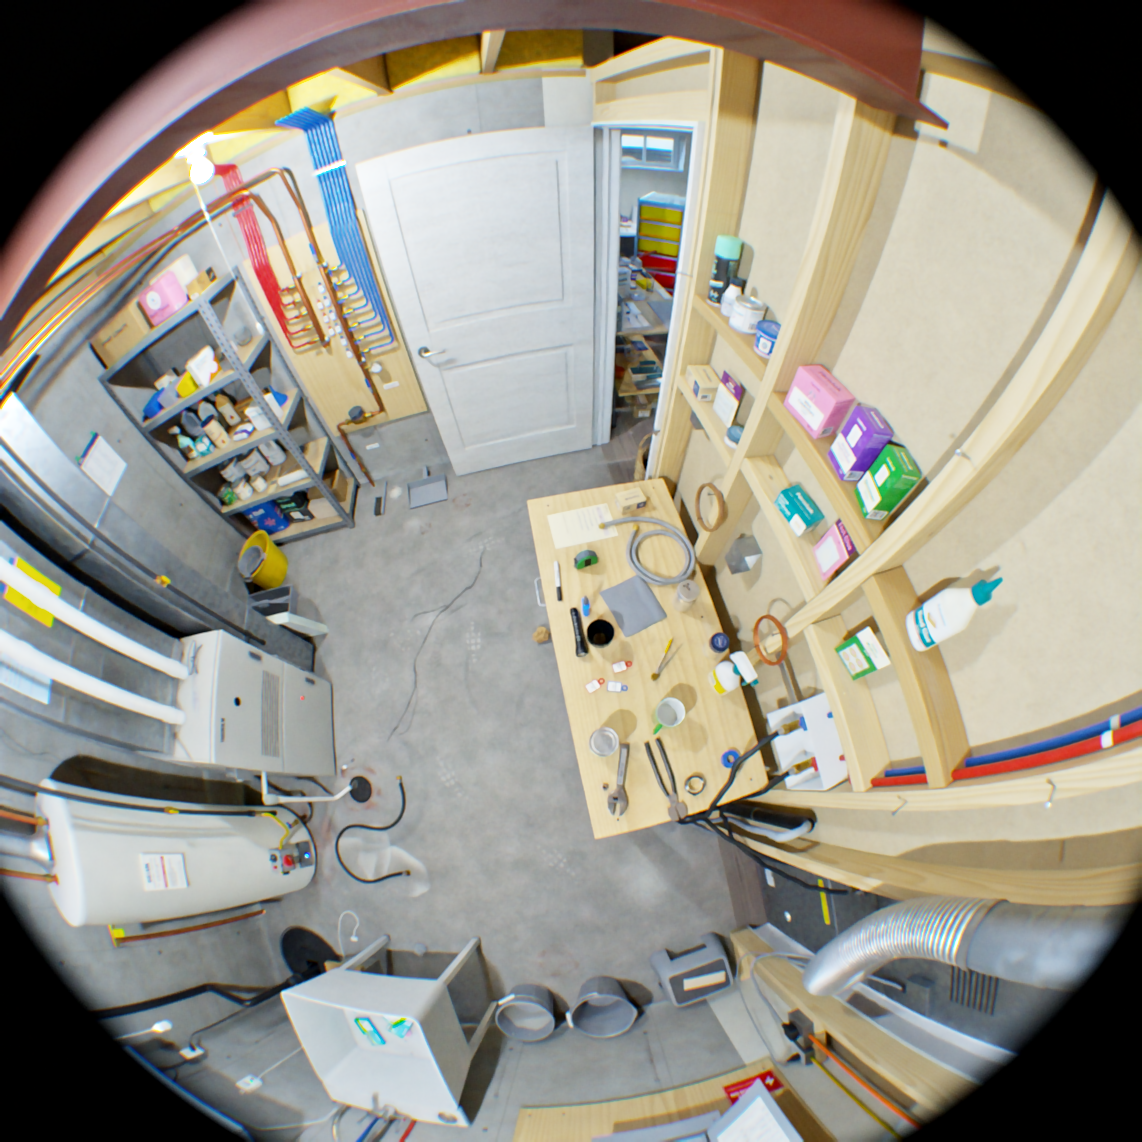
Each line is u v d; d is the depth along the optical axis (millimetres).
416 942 1288
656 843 1561
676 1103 404
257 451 1935
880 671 606
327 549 2372
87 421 785
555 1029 1001
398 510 2496
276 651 1643
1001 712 318
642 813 930
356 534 2419
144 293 698
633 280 2513
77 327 546
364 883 1428
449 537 2379
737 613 1240
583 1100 491
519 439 2453
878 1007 406
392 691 1935
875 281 396
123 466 1080
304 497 2366
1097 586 166
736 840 1121
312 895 1351
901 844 493
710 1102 370
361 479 2595
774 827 1075
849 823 681
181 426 1531
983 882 242
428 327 1624
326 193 941
